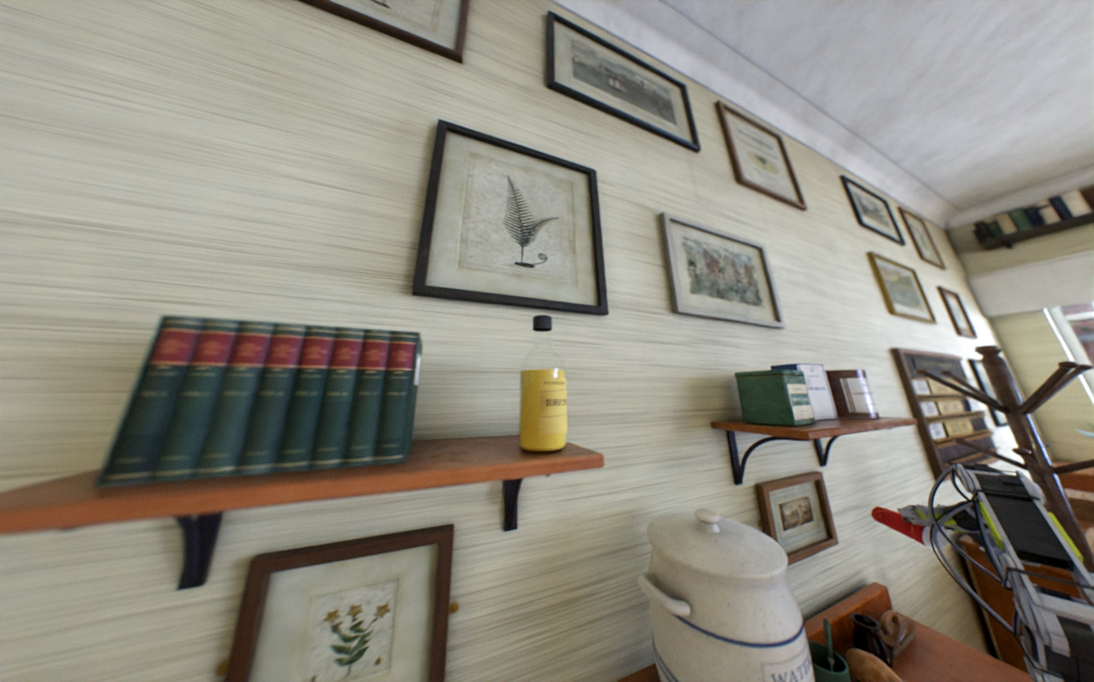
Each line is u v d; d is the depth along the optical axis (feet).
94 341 1.185
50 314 1.154
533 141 2.526
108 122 1.395
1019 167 6.132
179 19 1.654
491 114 2.422
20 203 1.201
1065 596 1.327
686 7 3.567
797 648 1.134
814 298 3.768
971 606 3.312
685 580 1.306
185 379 0.887
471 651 1.399
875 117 5.038
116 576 1.044
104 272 1.252
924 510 2.028
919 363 4.462
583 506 1.820
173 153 1.470
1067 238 6.413
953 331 5.840
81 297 1.203
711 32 3.829
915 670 1.934
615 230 2.617
